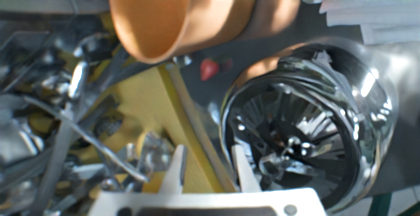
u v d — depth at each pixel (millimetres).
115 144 440
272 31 304
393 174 299
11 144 595
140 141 405
